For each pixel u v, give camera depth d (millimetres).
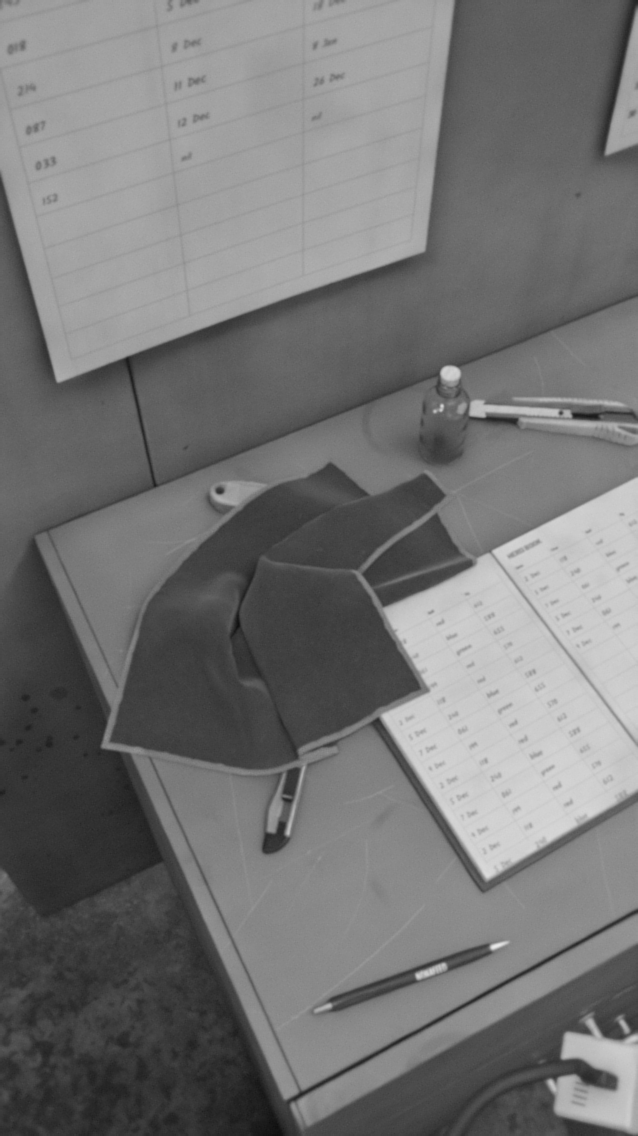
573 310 1072
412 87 764
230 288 831
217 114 709
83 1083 1571
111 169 704
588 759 842
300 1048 752
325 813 834
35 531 959
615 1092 519
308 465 995
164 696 879
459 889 806
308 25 690
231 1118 1548
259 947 786
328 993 770
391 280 918
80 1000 1626
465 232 914
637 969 958
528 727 855
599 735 852
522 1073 485
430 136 805
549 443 1007
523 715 860
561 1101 530
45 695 1178
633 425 999
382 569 930
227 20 662
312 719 857
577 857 817
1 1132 1540
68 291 761
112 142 689
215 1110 1553
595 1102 522
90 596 928
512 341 1066
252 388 944
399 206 846
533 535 943
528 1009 794
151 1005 1623
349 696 871
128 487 971
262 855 818
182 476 994
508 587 917
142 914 1688
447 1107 1223
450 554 942
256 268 828
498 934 790
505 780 834
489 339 1046
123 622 916
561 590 916
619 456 1000
